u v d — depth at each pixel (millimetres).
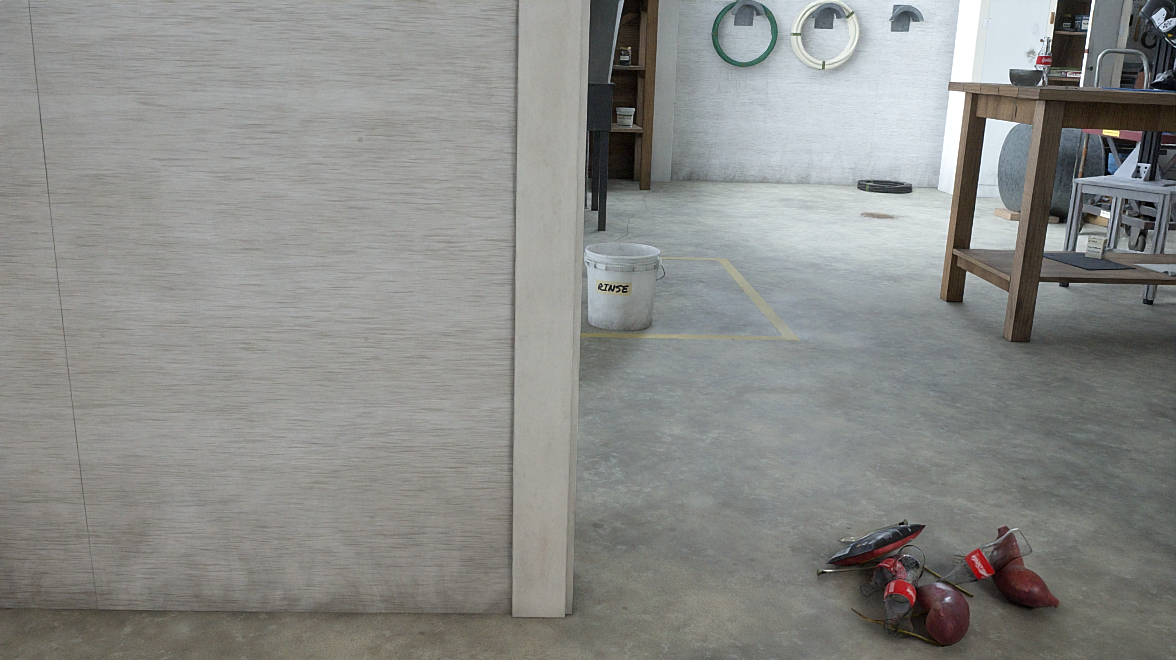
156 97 1435
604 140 5229
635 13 7215
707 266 4535
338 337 1545
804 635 1651
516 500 1620
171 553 1633
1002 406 2791
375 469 1607
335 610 1674
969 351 3319
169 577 1645
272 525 1627
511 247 1518
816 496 2181
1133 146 6282
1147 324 3748
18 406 1553
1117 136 5243
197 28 1411
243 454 1591
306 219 1493
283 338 1541
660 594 1766
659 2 7141
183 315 1525
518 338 1545
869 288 4198
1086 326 3690
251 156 1464
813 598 1766
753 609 1725
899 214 6278
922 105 7546
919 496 2195
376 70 1438
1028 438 2555
